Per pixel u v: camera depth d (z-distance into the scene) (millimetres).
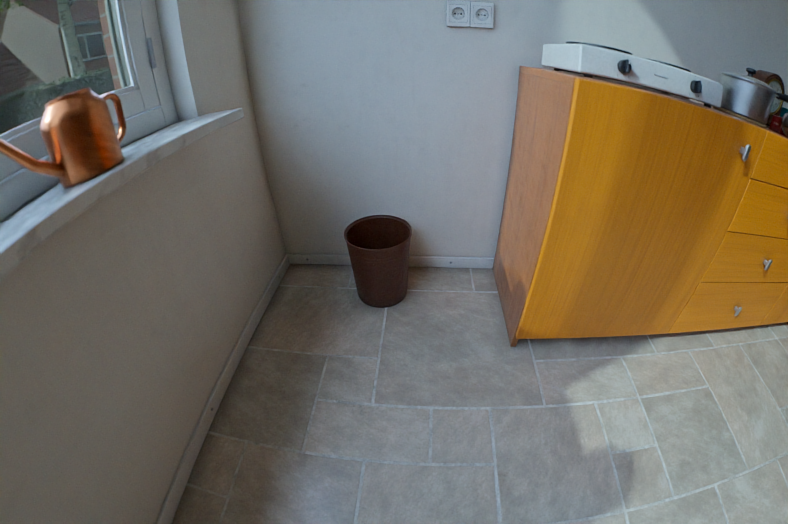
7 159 275
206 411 761
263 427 783
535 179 785
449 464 703
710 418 669
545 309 857
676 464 593
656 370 849
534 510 585
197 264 772
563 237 712
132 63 514
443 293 1213
